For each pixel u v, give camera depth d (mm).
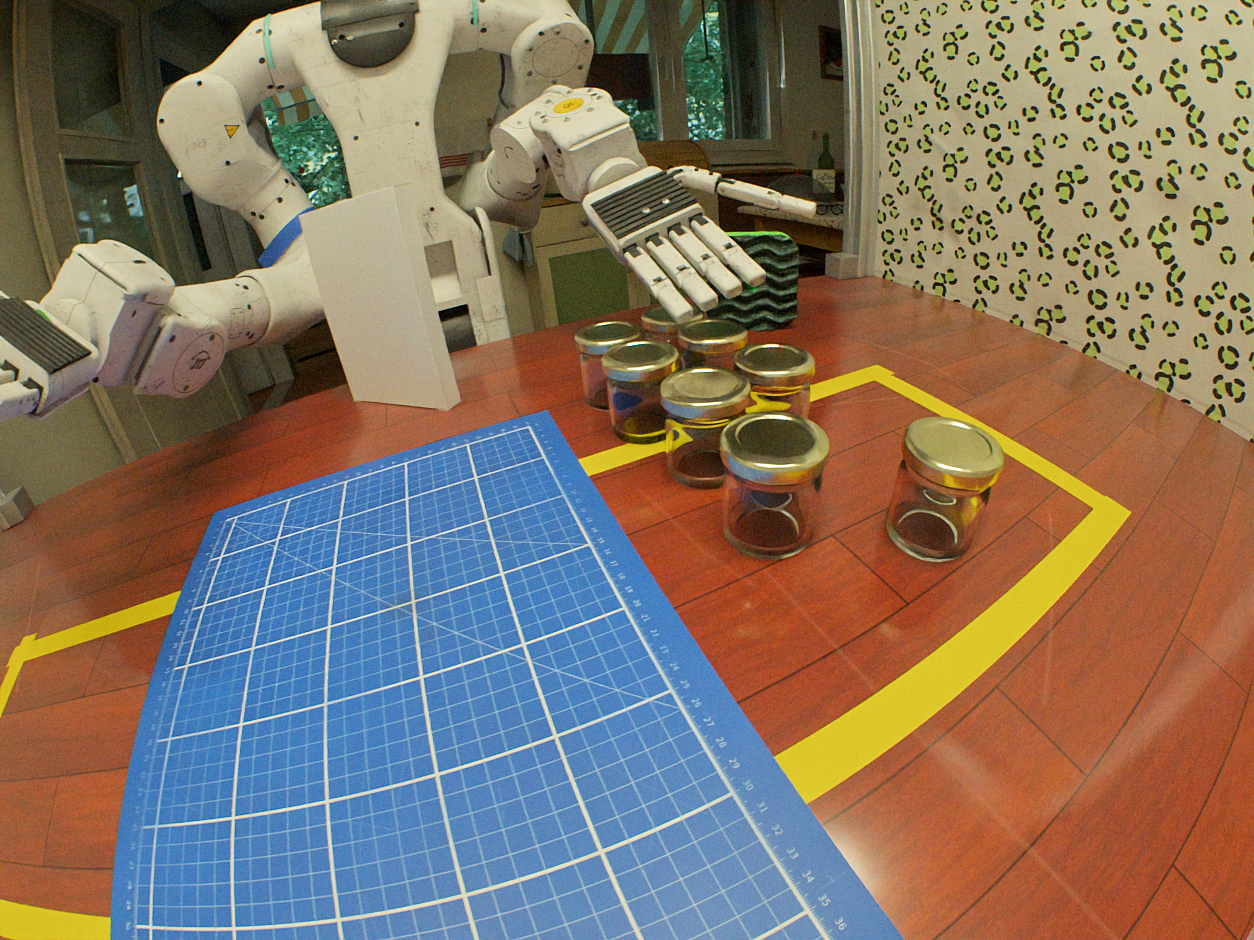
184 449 442
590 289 1932
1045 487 267
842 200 2462
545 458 347
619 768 163
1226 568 171
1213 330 282
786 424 245
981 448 211
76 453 836
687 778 157
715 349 353
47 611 222
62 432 786
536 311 2067
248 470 382
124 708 169
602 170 396
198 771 147
